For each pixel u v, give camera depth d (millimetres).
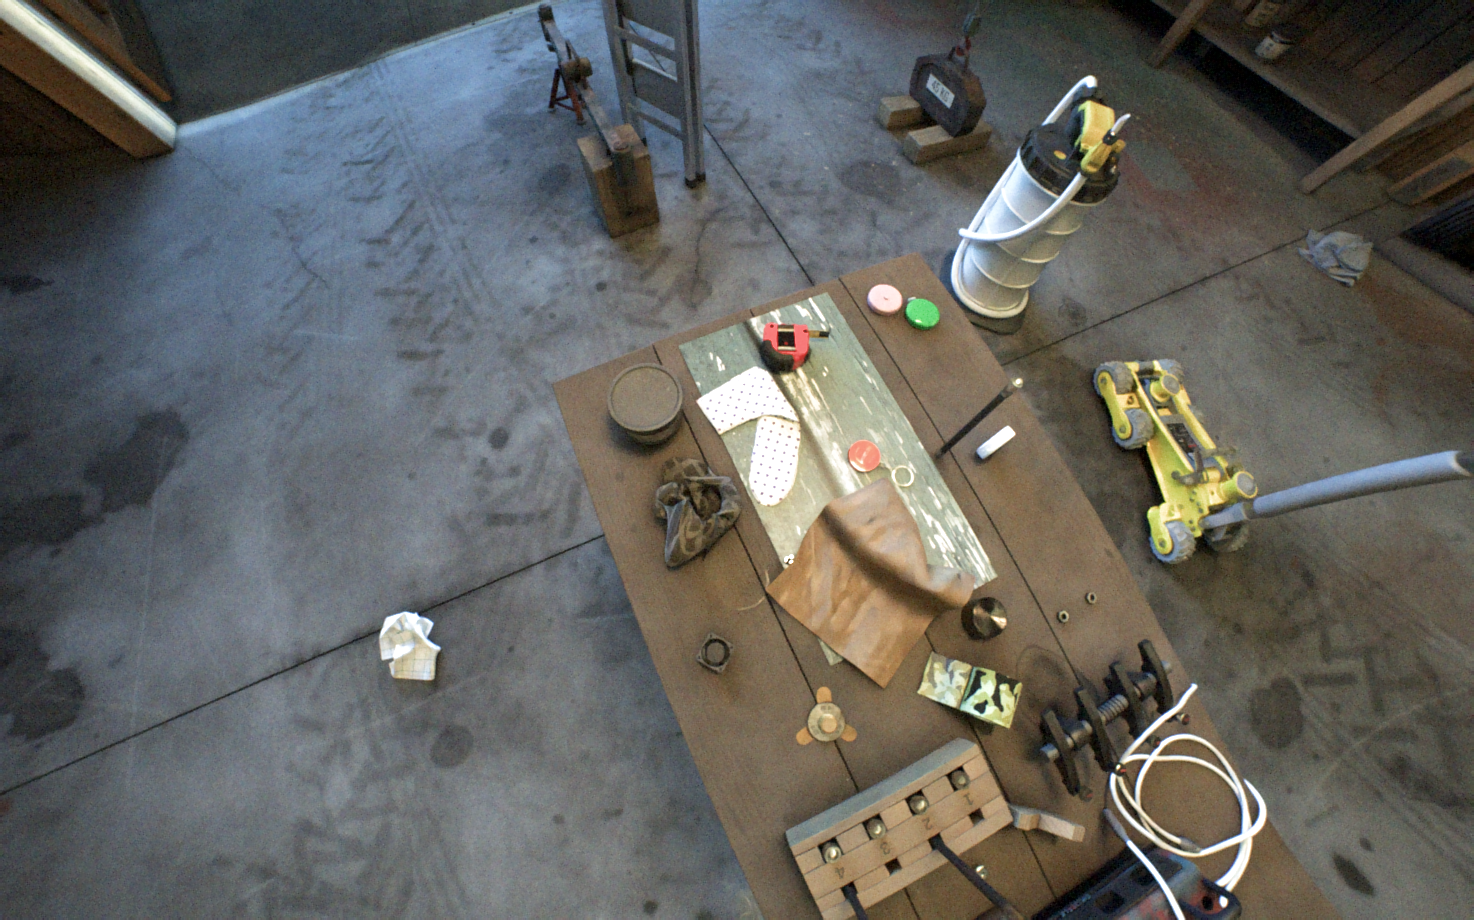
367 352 1594
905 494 609
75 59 1776
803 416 643
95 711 1174
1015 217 1294
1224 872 460
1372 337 1726
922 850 440
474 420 1508
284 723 1185
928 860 436
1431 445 1549
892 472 619
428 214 1819
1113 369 1479
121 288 1714
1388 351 1702
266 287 1705
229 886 1044
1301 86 1992
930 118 2023
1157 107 2229
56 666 1214
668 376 594
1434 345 1717
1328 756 1185
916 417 648
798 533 591
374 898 1051
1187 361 1643
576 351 1596
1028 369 1604
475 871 1088
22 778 1122
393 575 1340
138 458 1447
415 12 2442
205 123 2100
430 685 1242
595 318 1640
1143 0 2634
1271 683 1254
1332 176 1945
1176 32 2211
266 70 2259
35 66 1717
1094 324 1681
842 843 443
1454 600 1348
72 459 1443
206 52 2322
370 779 1150
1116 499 1452
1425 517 1447
